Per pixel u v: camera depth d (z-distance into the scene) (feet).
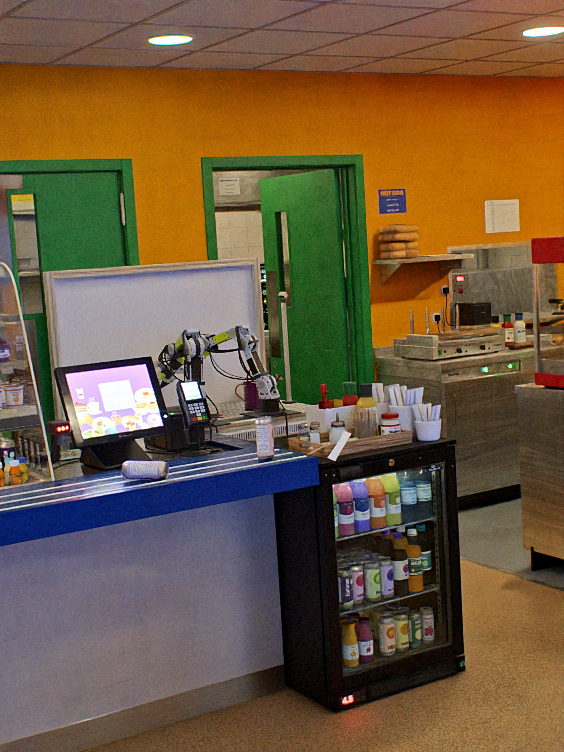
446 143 24.210
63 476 13.036
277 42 18.826
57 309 19.767
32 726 12.481
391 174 23.529
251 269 21.707
